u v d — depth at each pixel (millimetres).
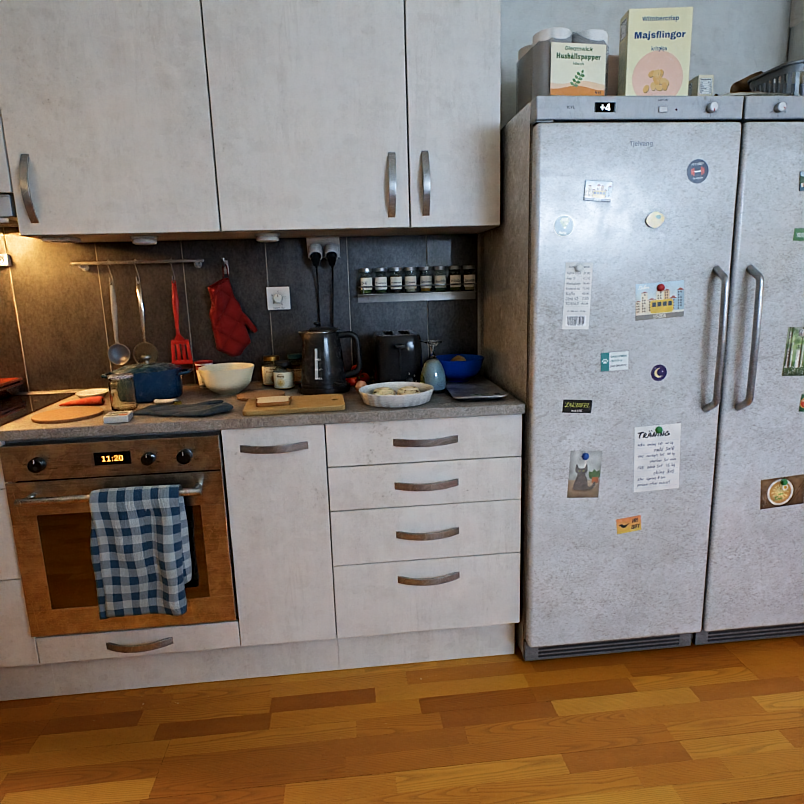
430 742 1639
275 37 1745
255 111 1778
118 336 2185
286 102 1782
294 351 2262
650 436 1785
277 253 2186
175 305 2131
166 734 1697
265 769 1565
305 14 1741
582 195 1623
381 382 1994
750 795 1445
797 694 1782
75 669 1857
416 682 1885
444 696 1818
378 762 1576
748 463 1838
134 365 1967
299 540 1785
